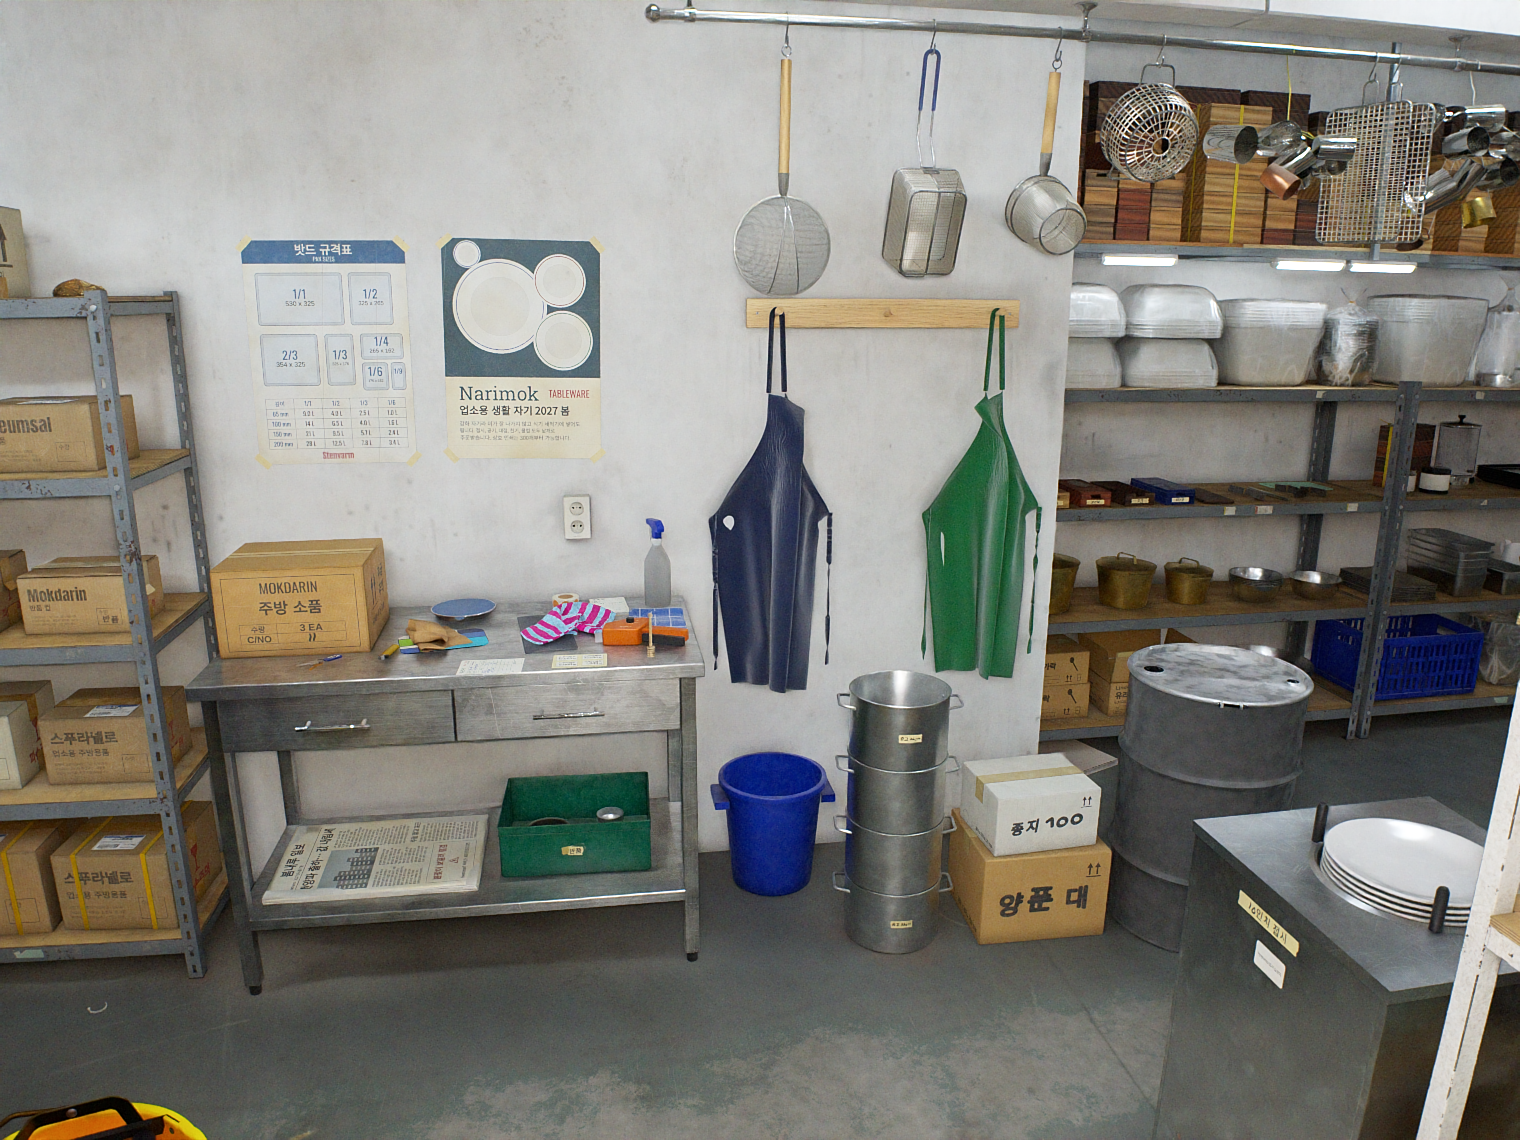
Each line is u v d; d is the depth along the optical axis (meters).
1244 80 3.865
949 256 2.165
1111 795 3.675
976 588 3.209
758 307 2.897
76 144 2.551
